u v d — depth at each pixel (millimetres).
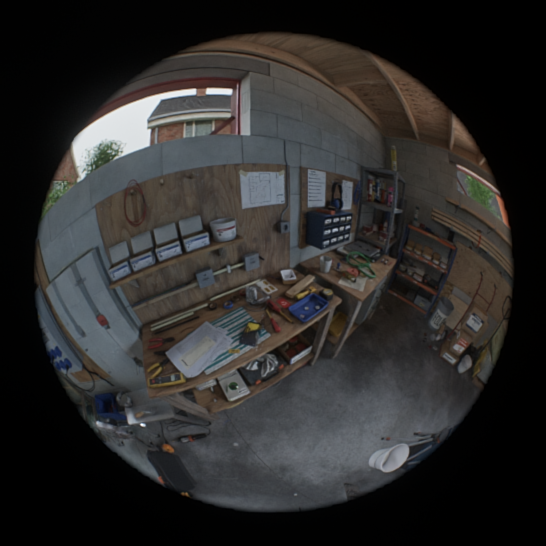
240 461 485
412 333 1387
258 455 557
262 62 275
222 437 680
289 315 812
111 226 418
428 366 900
